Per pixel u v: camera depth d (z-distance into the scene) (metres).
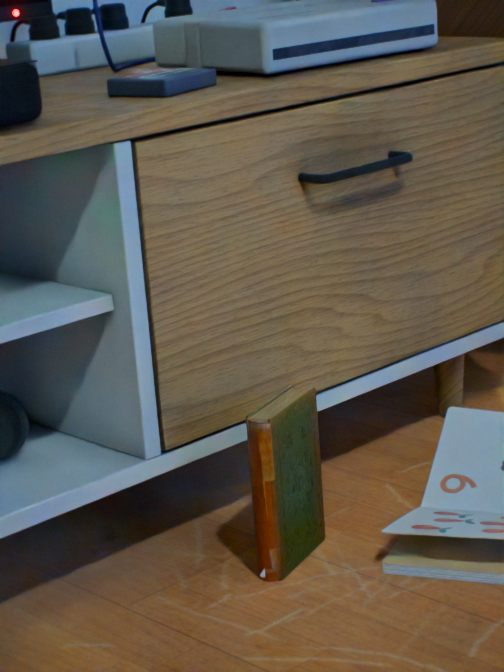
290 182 1.555
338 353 1.646
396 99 1.648
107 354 1.484
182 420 1.501
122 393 1.482
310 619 1.394
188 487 1.729
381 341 1.693
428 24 1.700
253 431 1.430
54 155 1.466
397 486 1.687
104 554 1.567
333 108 1.582
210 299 1.502
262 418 1.442
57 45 1.746
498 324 1.848
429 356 1.763
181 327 1.481
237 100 1.486
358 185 1.627
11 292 1.488
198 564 1.527
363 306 1.663
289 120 1.540
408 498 1.652
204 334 1.504
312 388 1.511
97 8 1.668
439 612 1.389
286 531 1.477
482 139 1.763
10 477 1.465
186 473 1.772
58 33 1.759
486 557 1.472
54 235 1.500
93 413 1.527
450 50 1.703
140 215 1.428
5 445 1.487
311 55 1.596
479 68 1.762
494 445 1.650
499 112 1.778
